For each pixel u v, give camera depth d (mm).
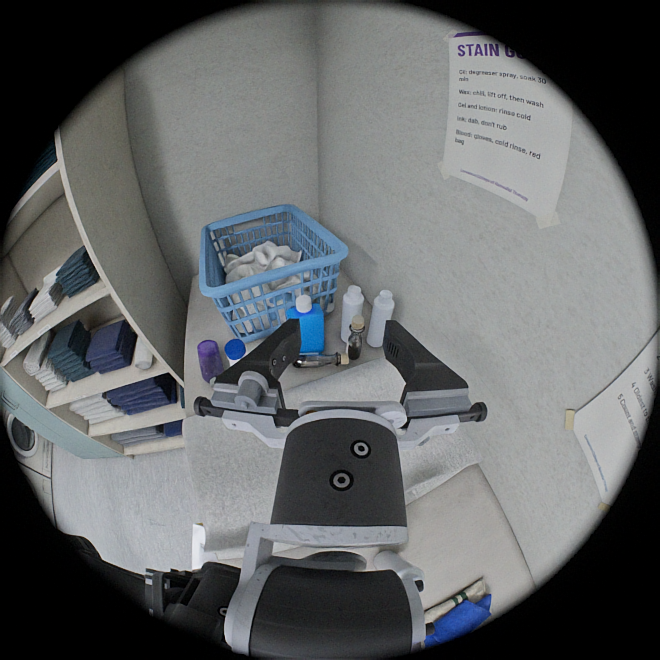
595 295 121
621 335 87
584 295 137
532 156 133
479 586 149
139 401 777
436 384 120
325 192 778
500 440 312
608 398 103
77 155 147
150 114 333
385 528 51
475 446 384
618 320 90
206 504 311
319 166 742
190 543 724
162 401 831
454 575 199
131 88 200
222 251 801
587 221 103
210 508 307
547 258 180
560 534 106
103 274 340
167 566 547
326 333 642
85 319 697
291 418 115
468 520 288
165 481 976
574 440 152
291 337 169
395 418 95
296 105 533
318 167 754
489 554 211
